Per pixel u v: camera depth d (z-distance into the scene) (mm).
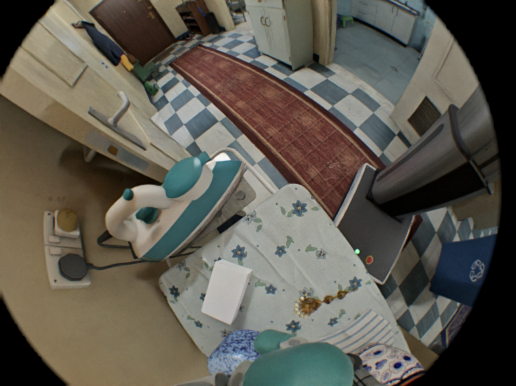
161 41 2508
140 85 1900
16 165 108
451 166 184
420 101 574
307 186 1095
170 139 1043
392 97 1033
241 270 220
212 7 1718
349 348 144
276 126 1293
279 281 222
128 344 160
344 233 728
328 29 899
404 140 924
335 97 1218
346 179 1025
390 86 1063
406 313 549
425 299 502
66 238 179
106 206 367
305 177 1117
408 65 1018
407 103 714
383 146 985
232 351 144
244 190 293
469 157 107
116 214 175
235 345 157
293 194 253
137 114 666
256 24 1162
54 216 164
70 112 135
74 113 142
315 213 235
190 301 248
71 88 163
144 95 1743
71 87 165
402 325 519
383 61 1153
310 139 1181
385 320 139
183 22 2354
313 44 1212
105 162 460
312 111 1240
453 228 543
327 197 1036
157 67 2428
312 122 1213
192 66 1984
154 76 2304
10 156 90
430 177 287
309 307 192
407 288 631
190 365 214
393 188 511
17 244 74
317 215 234
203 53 2049
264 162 1238
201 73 1839
